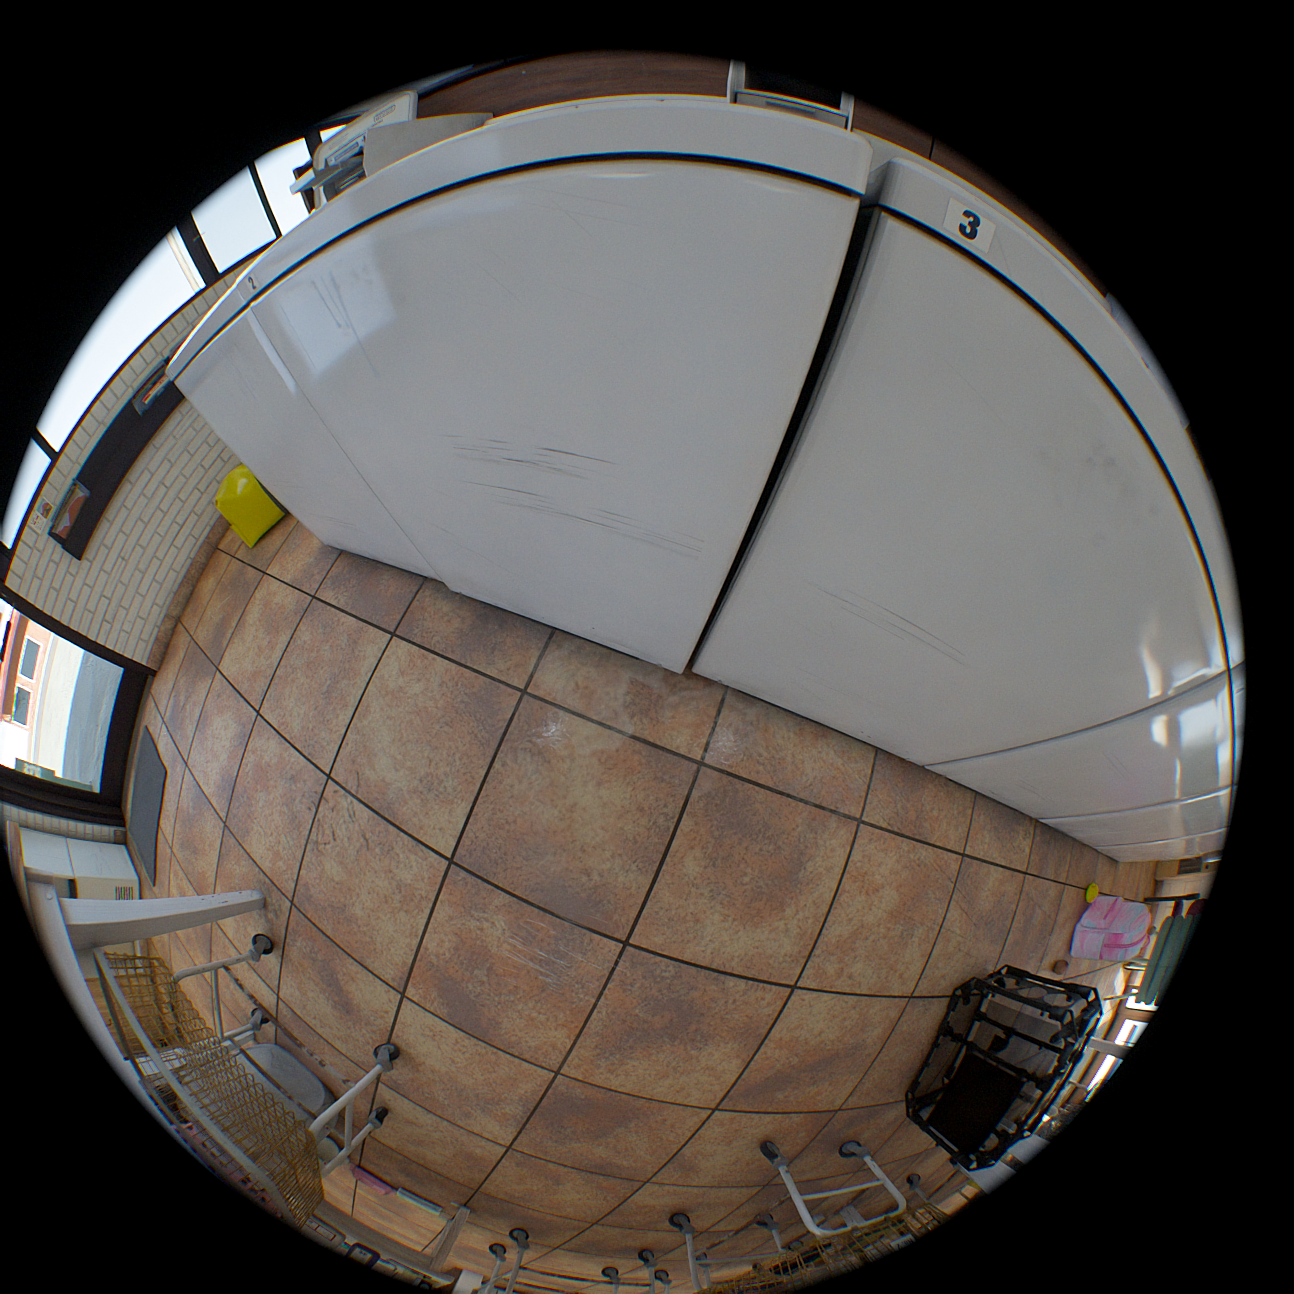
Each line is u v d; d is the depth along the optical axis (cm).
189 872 70.0
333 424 37.3
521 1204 34.8
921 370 13.1
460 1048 60.6
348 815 79.1
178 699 91.4
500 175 7.4
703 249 11.7
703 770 80.7
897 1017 56.5
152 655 90.8
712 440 26.7
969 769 61.5
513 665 89.2
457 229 11.6
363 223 9.4
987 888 64.6
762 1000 63.7
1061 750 34.6
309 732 85.8
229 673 93.0
